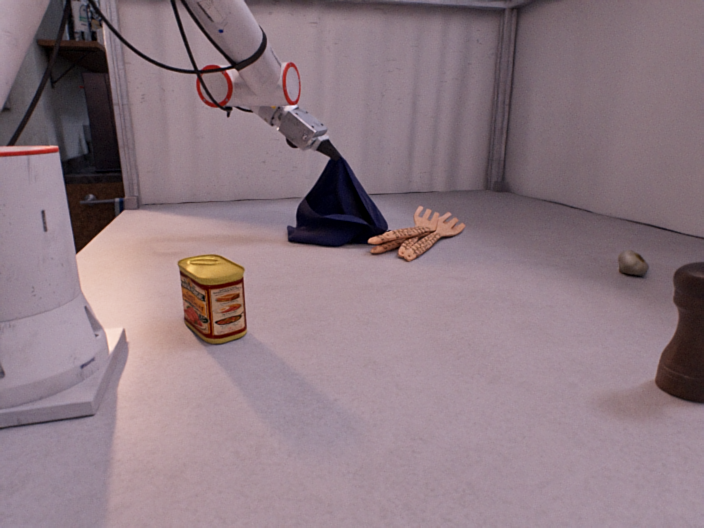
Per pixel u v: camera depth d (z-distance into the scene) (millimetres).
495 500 319
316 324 598
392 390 450
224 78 890
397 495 324
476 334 567
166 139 1455
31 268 400
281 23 1447
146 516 308
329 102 1548
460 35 1595
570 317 615
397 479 338
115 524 302
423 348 533
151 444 377
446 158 1694
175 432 391
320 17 1474
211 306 532
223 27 715
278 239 1034
